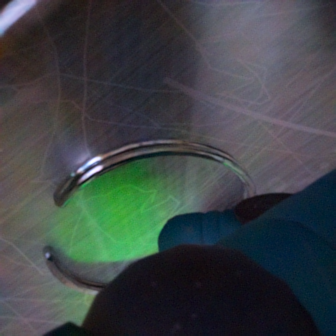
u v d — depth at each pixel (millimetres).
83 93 94
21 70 86
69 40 85
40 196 110
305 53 105
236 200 133
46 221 116
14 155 99
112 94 96
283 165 130
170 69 96
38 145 99
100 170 102
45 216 115
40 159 102
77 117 97
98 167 102
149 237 134
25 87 89
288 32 99
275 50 101
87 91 94
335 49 106
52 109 94
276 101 112
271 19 95
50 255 119
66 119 97
